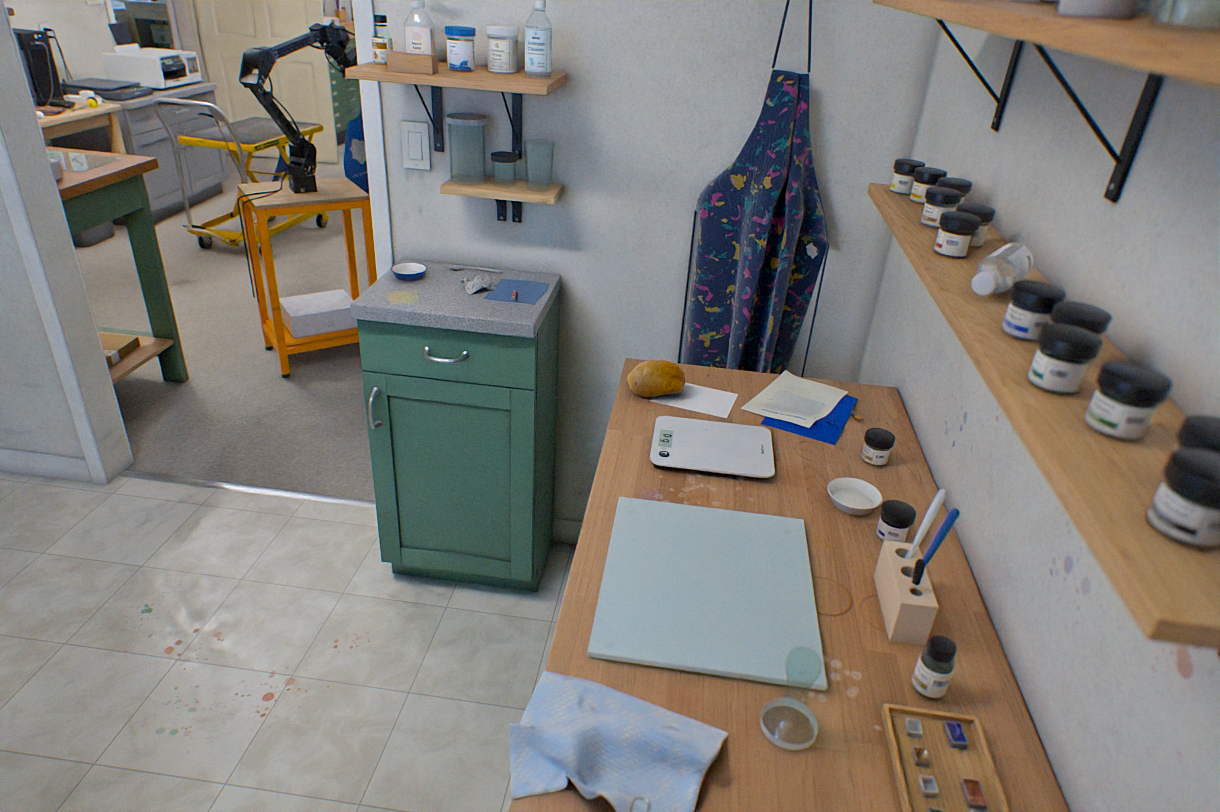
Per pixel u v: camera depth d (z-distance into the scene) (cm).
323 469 282.5
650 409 159.3
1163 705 74.1
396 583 234.4
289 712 193.4
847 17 175.8
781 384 172.2
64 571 230.9
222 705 194.1
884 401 168.4
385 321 187.4
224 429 301.3
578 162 198.0
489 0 183.2
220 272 439.5
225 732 187.7
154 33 963.5
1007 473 113.3
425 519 218.7
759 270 191.9
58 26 491.6
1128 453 68.0
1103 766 82.5
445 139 199.5
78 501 258.9
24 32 415.8
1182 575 54.1
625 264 209.1
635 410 158.6
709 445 145.2
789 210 187.9
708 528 124.6
